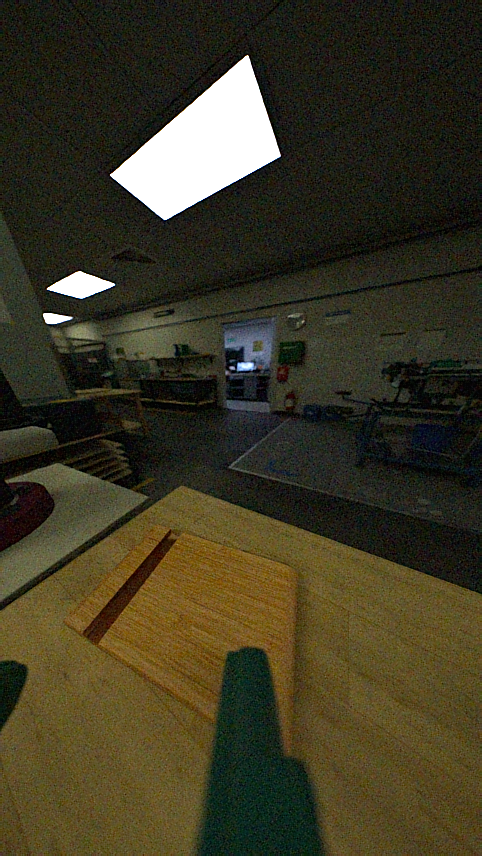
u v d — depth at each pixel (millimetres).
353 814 67
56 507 334
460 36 861
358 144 1269
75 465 1139
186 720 85
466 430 2530
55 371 1329
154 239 2149
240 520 198
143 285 3288
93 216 1821
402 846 62
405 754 77
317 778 73
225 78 968
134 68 938
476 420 1288
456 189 1602
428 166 1415
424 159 1367
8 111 1083
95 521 301
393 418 2863
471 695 91
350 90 1023
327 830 64
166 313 4007
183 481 1474
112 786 72
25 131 1174
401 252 2169
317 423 2996
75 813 68
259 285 2980
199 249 2336
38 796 70
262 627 106
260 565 139
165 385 4933
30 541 267
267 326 5996
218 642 100
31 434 277
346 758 76
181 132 1184
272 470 1614
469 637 110
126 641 101
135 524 195
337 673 98
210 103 1058
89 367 6298
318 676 97
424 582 138
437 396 1424
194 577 132
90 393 1983
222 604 116
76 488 389
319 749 78
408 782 72
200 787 71
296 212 1812
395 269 2243
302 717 85
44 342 1250
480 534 967
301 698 90
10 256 1057
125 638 102
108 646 99
